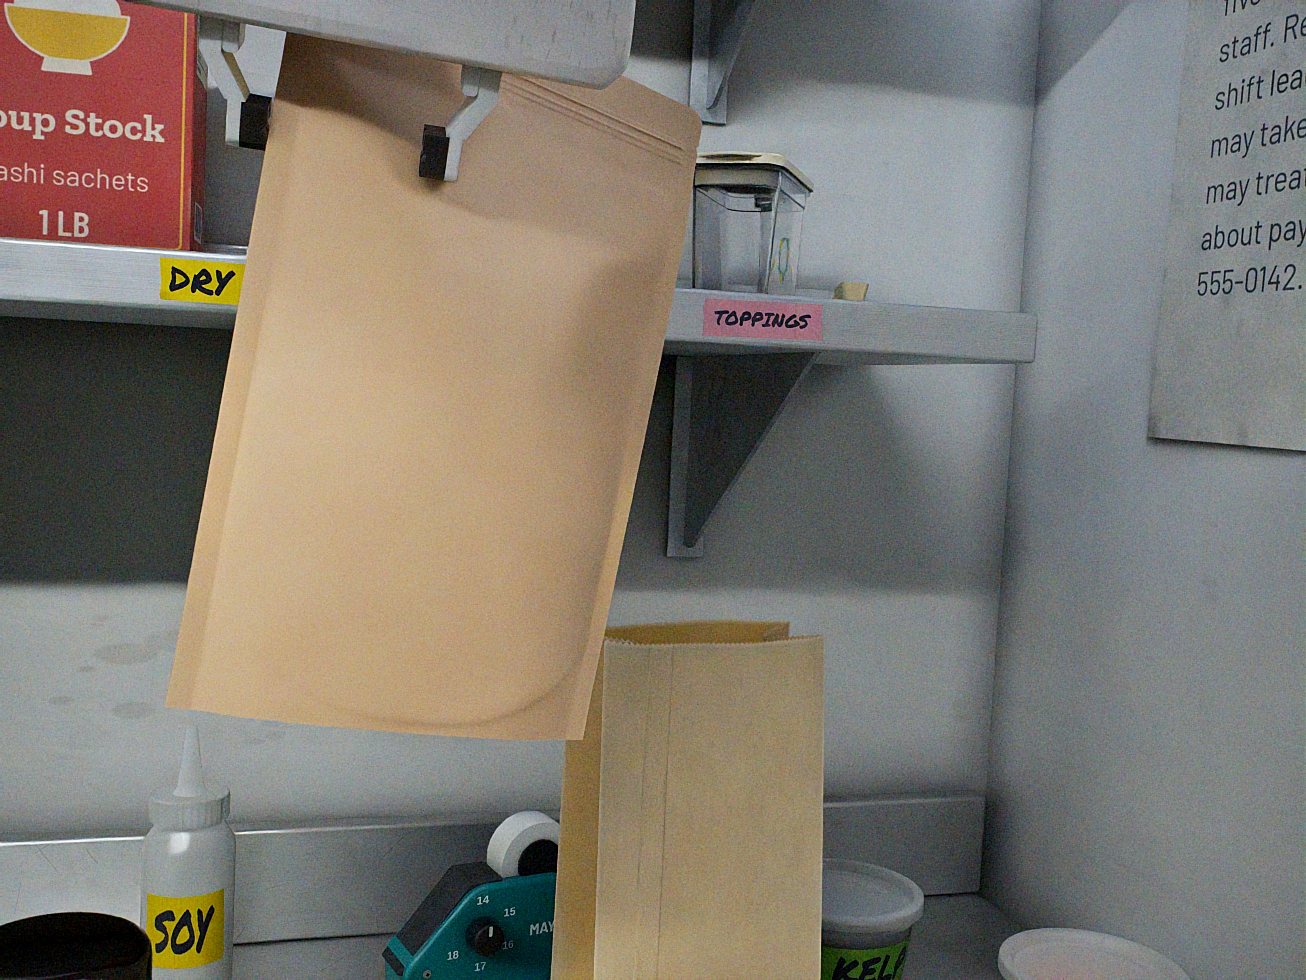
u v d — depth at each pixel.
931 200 1.110
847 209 1.089
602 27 0.472
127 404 0.943
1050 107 1.105
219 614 0.474
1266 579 0.848
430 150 0.491
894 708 1.141
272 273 0.483
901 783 1.150
